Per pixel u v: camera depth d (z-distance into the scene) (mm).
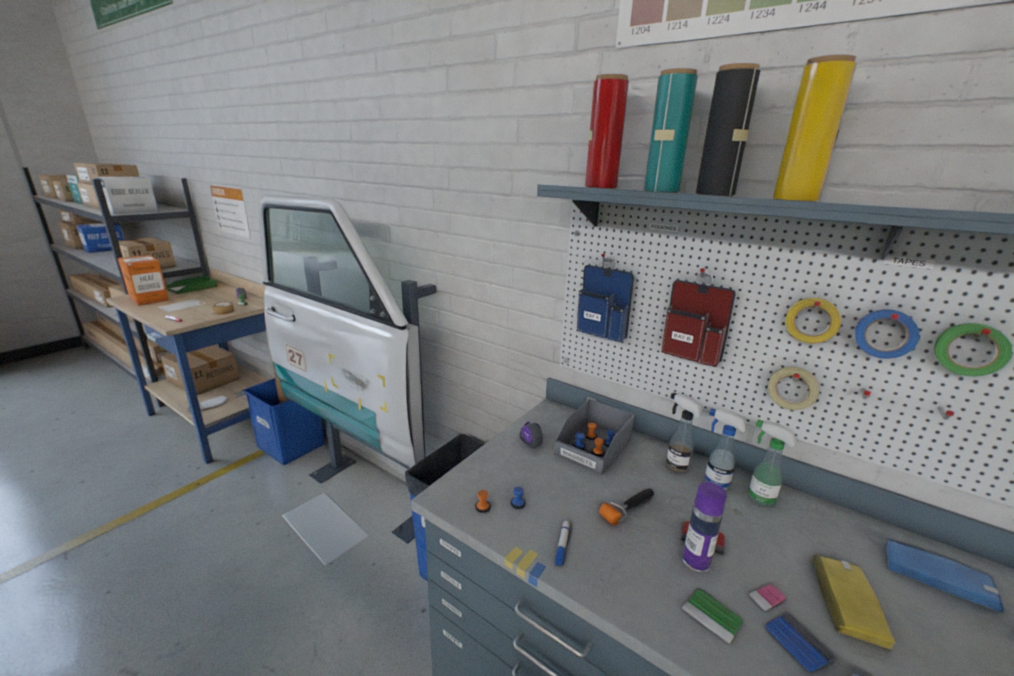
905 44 991
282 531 2303
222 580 2037
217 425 2779
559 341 1737
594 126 1266
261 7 2211
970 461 1112
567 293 1638
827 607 1004
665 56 1261
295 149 2374
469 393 2118
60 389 3572
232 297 3016
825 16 1047
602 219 1482
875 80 1033
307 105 2217
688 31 1208
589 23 1353
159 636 1803
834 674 874
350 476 2703
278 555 2167
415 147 1888
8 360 3973
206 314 2696
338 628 1846
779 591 1028
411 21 1723
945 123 989
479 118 1667
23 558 2126
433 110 1780
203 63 2655
